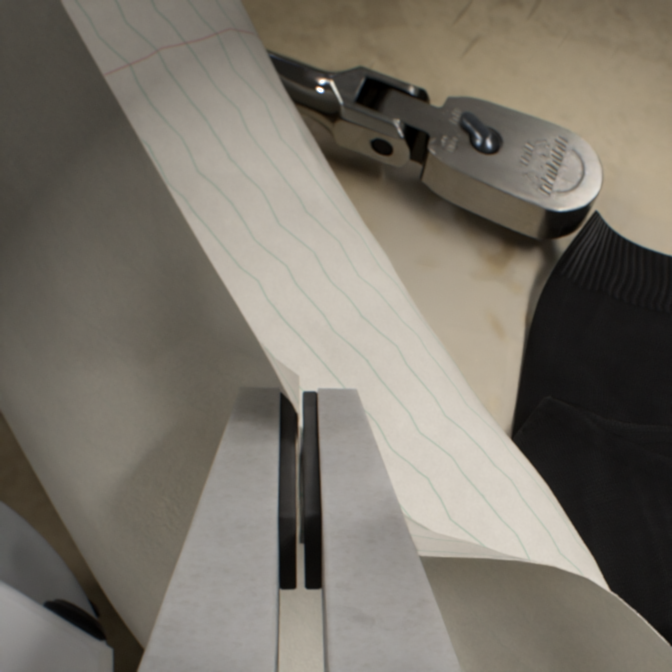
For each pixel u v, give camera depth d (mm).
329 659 119
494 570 186
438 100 366
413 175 354
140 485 192
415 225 348
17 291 181
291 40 360
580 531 307
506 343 342
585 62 385
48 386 187
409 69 367
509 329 343
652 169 377
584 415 320
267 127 295
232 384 179
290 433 162
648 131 381
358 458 155
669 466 320
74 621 207
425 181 339
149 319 170
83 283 169
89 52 147
